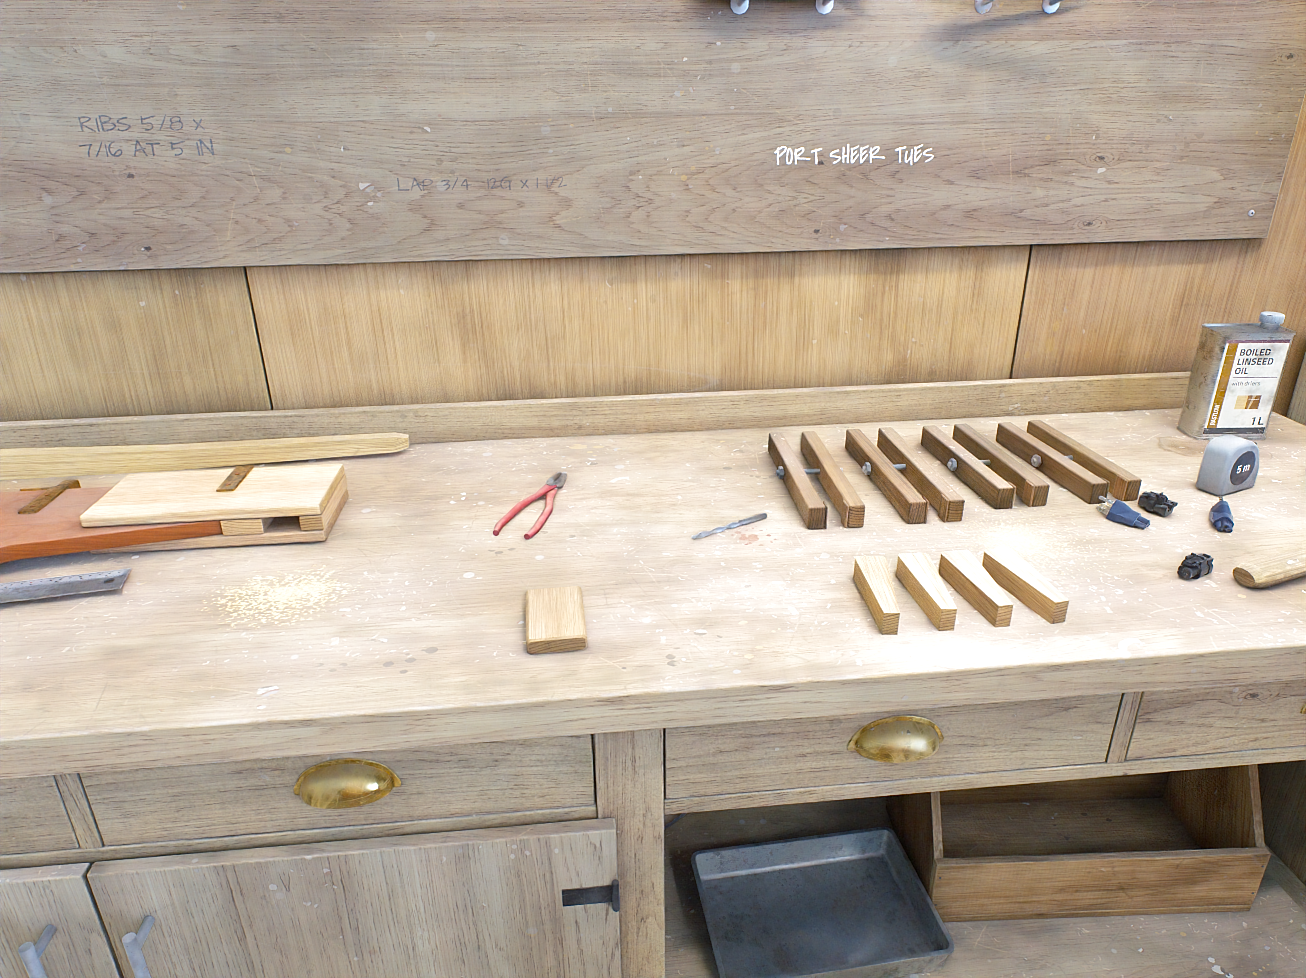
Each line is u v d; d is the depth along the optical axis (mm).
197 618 947
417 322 1375
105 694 828
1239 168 1392
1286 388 1581
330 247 1299
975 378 1511
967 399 1481
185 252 1281
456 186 1283
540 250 1332
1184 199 1403
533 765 900
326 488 1124
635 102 1262
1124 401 1513
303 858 887
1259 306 1511
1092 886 1332
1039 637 898
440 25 1198
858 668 853
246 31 1178
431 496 1228
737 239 1355
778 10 1233
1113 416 1497
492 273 1356
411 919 936
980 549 1071
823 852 1456
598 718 830
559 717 825
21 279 1290
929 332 1469
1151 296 1484
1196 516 1147
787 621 930
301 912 916
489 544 1095
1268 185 1408
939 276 1432
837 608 952
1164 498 1144
